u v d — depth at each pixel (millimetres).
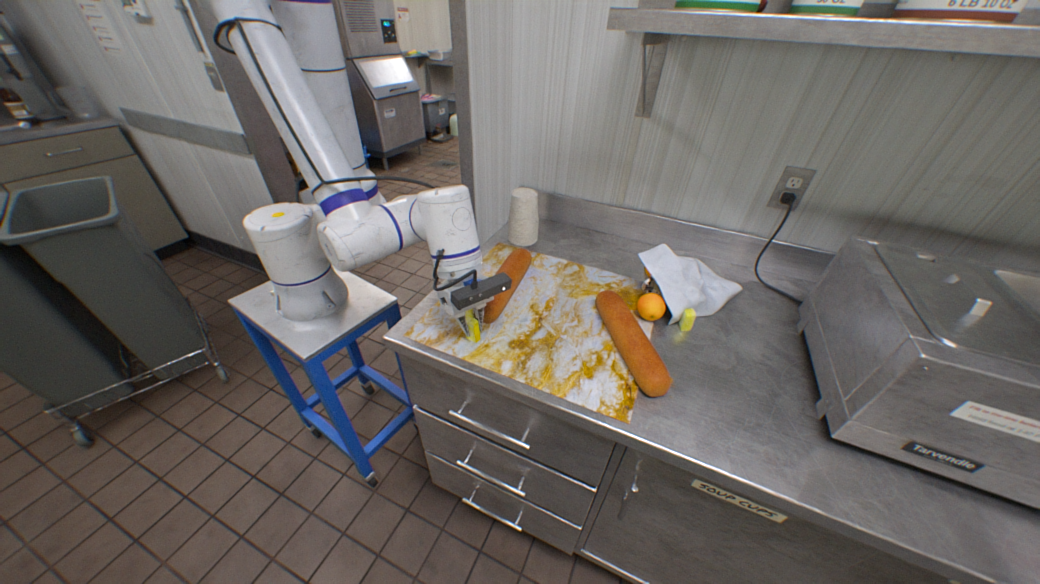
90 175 2061
